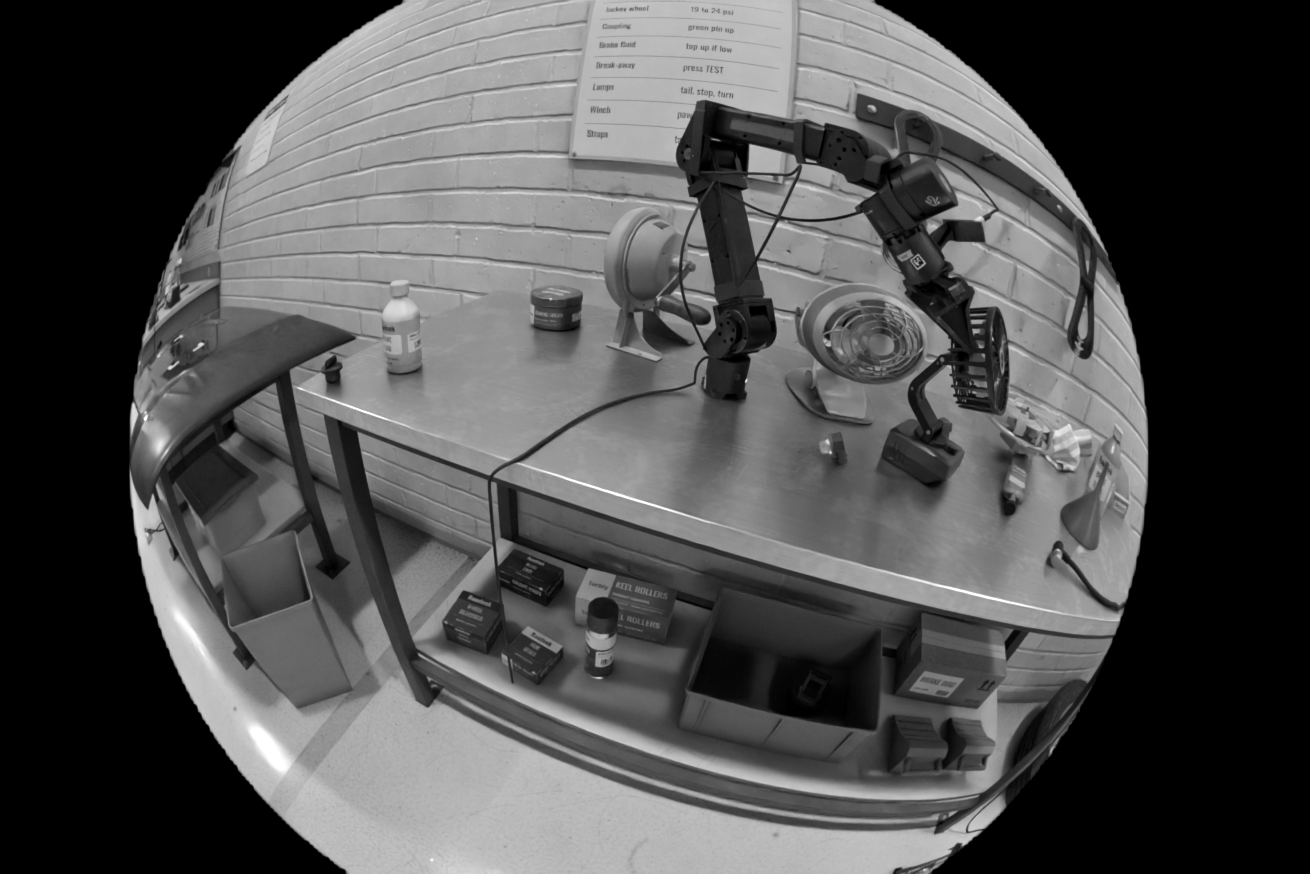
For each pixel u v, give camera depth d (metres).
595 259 1.025
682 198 0.903
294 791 0.723
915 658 1.004
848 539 0.488
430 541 1.670
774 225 0.526
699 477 0.557
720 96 0.762
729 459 0.595
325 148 1.084
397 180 1.075
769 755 0.914
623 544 1.374
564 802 0.965
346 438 0.716
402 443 0.601
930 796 0.752
